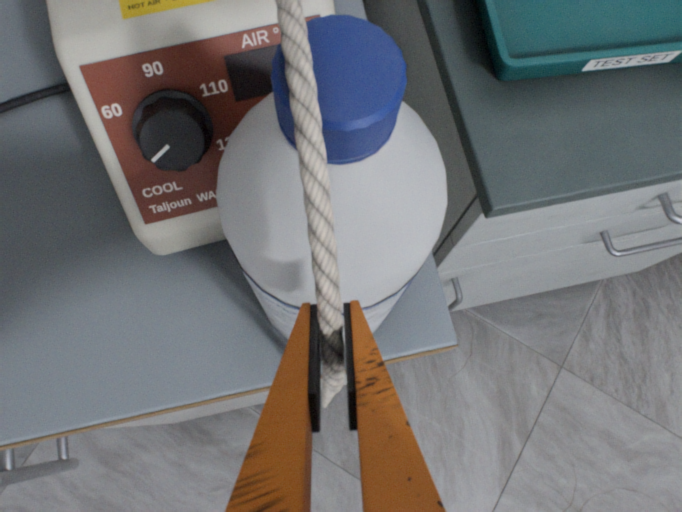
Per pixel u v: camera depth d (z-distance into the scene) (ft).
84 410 1.099
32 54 1.338
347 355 0.420
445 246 2.160
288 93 0.416
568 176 1.593
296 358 0.415
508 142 1.618
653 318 4.188
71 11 0.857
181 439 3.788
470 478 3.792
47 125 1.283
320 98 0.416
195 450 3.770
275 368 1.140
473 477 3.795
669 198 2.050
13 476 1.371
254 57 0.911
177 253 1.204
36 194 1.231
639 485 3.824
